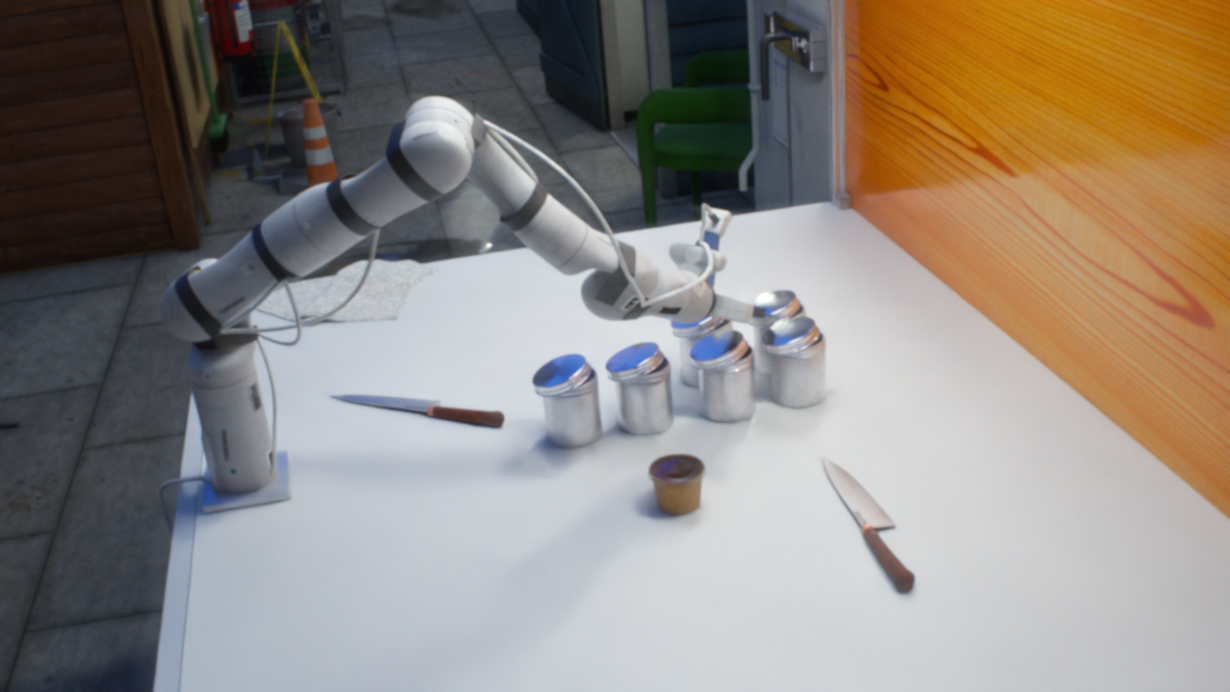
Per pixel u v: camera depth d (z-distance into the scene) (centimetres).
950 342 214.1
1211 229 156.7
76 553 328.3
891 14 237.9
